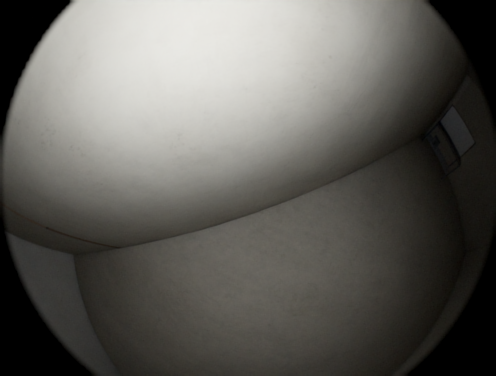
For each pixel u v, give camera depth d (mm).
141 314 1005
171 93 298
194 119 401
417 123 1209
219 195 927
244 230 1574
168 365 605
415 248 1226
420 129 1687
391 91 491
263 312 1163
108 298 988
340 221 1575
